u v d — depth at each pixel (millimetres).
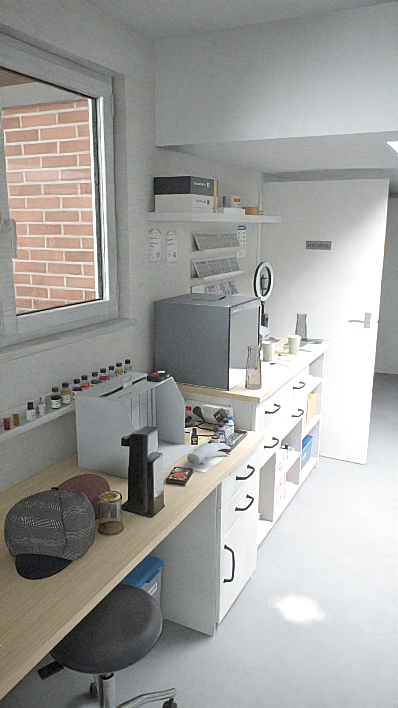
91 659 1530
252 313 2888
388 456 4133
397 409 5193
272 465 2989
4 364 1910
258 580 2682
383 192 3545
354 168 3584
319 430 3857
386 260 6173
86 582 1459
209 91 2449
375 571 2757
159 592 2317
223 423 2380
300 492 3568
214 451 2159
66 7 1989
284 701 2001
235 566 2406
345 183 3646
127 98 2378
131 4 2104
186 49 2456
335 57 2192
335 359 3922
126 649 1560
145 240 2631
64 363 2196
